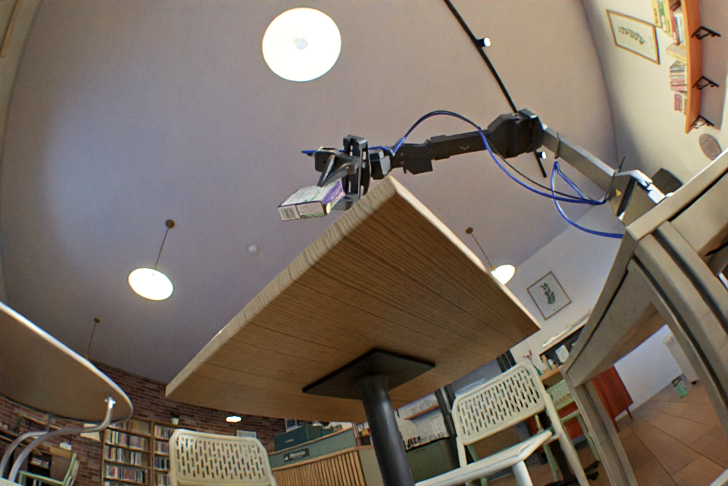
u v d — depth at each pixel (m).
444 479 0.665
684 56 1.024
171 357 4.337
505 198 3.429
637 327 0.231
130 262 2.803
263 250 3.171
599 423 0.396
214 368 0.491
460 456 1.032
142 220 2.504
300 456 2.985
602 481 0.954
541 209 3.733
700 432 0.603
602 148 3.154
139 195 2.317
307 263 0.358
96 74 1.471
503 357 3.968
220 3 1.478
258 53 1.821
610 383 2.217
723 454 0.334
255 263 3.277
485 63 2.199
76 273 2.659
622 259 0.198
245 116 2.141
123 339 3.741
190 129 2.074
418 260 0.393
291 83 2.051
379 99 2.301
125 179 2.162
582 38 2.051
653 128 2.125
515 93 2.450
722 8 0.516
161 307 3.428
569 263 3.968
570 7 1.815
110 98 1.649
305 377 0.585
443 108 2.463
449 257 0.404
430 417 4.443
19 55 0.990
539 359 3.728
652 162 2.519
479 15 1.877
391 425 0.551
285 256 3.307
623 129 2.731
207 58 1.733
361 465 2.476
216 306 3.647
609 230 3.657
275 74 1.969
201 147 2.211
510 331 0.676
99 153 1.907
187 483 0.744
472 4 1.804
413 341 0.566
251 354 0.476
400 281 0.416
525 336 0.743
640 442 1.144
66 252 2.423
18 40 0.873
